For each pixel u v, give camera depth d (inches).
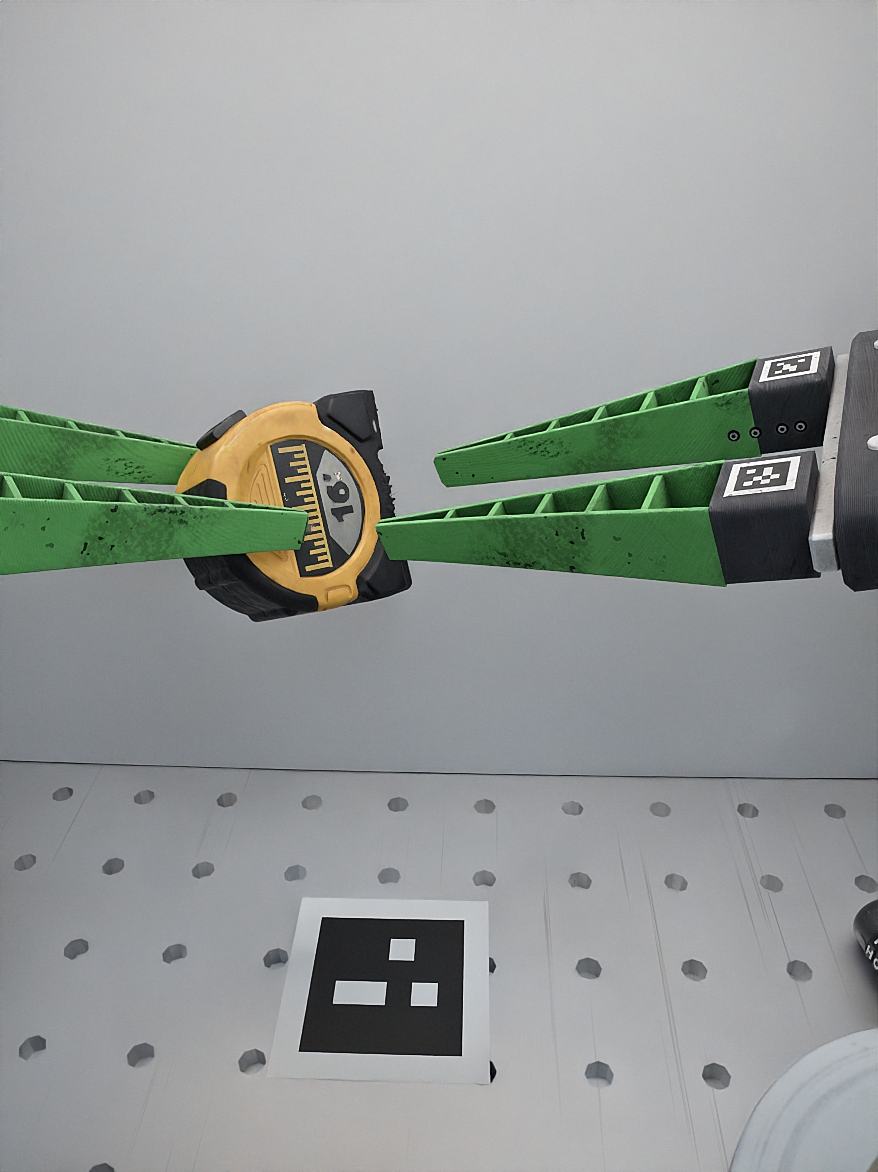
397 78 14.04
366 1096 14.92
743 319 15.78
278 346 16.43
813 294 15.49
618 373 16.41
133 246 15.58
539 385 16.60
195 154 14.75
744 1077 15.05
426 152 14.60
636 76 13.86
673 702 20.31
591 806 20.74
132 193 15.11
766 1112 10.57
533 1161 13.95
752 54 13.61
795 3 13.21
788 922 17.81
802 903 18.21
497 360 16.39
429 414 16.99
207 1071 15.31
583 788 21.25
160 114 14.44
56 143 14.73
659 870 19.06
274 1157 14.04
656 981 16.74
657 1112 14.58
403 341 16.28
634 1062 15.36
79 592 19.47
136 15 13.69
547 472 11.84
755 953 17.21
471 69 13.92
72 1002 16.46
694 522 8.30
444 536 10.48
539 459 11.77
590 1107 14.69
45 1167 13.85
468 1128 14.42
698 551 8.47
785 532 7.94
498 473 12.16
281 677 20.44
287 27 13.71
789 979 16.69
